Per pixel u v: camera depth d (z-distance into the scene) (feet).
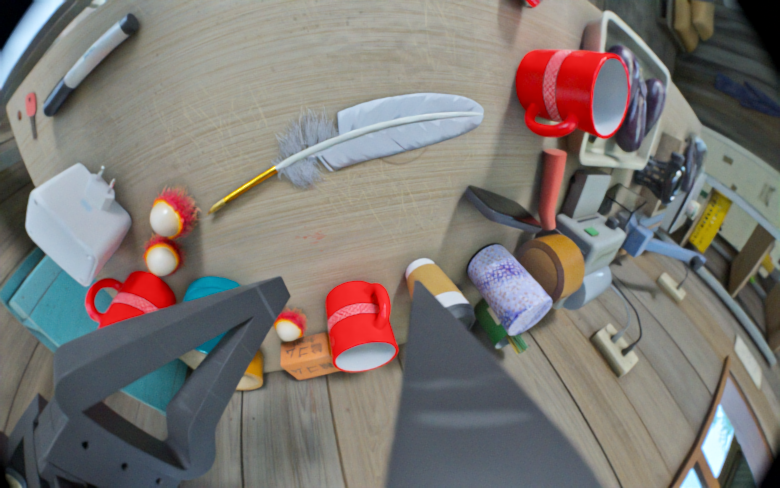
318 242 0.815
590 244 0.863
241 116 0.479
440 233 0.944
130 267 0.603
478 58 0.516
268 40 0.373
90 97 0.224
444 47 0.483
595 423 0.888
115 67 0.224
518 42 0.484
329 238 0.817
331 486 0.851
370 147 0.639
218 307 0.179
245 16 0.309
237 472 0.842
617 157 0.863
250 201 0.642
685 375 0.816
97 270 0.394
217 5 0.260
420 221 0.877
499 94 0.606
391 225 0.854
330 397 1.282
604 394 1.005
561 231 1.030
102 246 0.372
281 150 0.577
